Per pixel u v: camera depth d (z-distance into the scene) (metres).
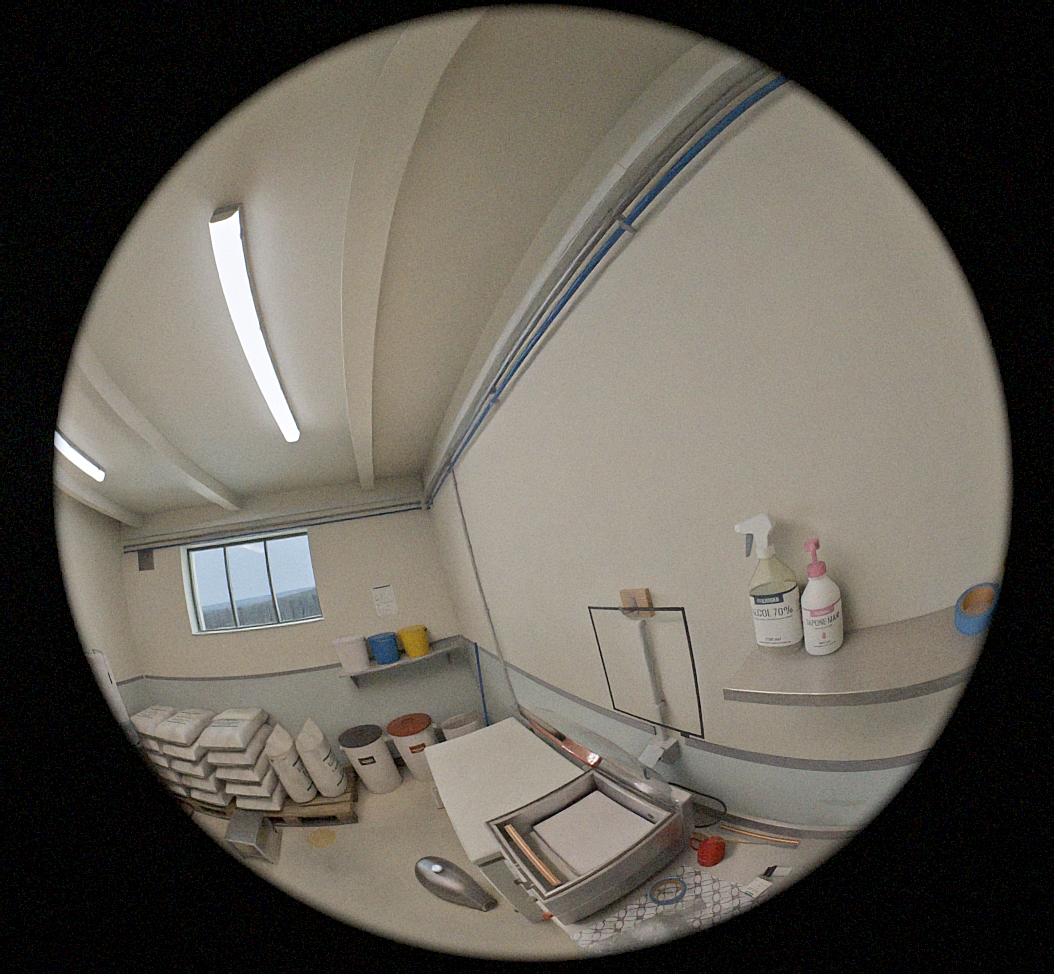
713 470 0.546
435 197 0.649
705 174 0.358
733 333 0.451
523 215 0.804
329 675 2.083
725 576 0.536
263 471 1.884
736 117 0.199
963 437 0.111
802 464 0.384
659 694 0.701
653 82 0.279
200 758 0.650
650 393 0.654
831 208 0.190
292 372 1.140
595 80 0.302
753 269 0.374
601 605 0.900
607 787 0.609
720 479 0.534
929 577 0.169
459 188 0.641
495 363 1.244
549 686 1.274
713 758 0.513
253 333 0.748
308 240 0.601
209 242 0.364
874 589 0.264
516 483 1.284
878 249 0.154
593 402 0.824
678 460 0.617
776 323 0.373
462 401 1.752
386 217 0.583
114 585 0.836
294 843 0.577
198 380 0.816
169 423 0.881
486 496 1.599
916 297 0.129
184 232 0.255
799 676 0.281
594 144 0.542
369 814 1.217
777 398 0.407
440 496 2.527
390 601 2.613
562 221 0.773
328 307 0.908
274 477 2.055
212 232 0.314
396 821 1.189
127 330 0.309
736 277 0.409
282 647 1.952
